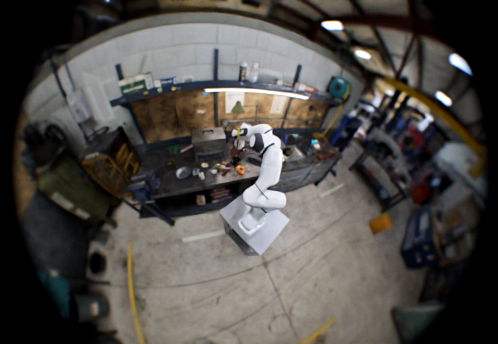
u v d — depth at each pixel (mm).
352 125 1666
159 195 874
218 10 1813
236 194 1769
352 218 1864
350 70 1222
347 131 1828
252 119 1481
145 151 1228
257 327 700
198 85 779
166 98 906
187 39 606
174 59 695
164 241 1265
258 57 931
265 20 2405
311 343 470
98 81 428
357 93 1648
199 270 1127
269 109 1443
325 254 1402
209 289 985
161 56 622
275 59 983
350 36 2247
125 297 543
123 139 841
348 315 661
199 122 1255
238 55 868
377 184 2414
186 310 731
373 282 934
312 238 1588
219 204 1618
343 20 1577
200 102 1088
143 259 1002
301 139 1815
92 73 340
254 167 1245
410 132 4887
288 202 2012
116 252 893
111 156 641
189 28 537
